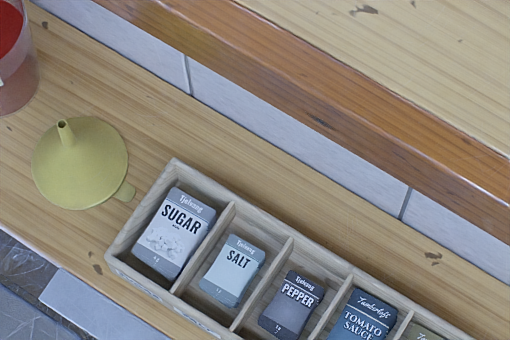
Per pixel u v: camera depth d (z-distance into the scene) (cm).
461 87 78.1
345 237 97.6
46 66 103.5
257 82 82.4
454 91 78.0
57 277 96.9
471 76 78.4
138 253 94.4
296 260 96.4
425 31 79.6
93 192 97.8
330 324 94.5
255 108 95.8
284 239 95.5
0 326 117.4
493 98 77.8
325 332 94.3
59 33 104.6
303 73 78.6
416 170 79.0
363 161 91.6
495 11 80.1
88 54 103.8
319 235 97.7
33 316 117.7
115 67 103.3
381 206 98.3
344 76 78.5
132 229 94.3
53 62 103.6
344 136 81.5
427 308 95.4
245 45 79.4
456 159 76.3
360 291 93.6
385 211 98.8
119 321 95.6
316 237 97.6
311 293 93.0
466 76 78.4
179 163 95.3
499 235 80.1
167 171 95.1
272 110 93.9
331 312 92.1
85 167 96.3
